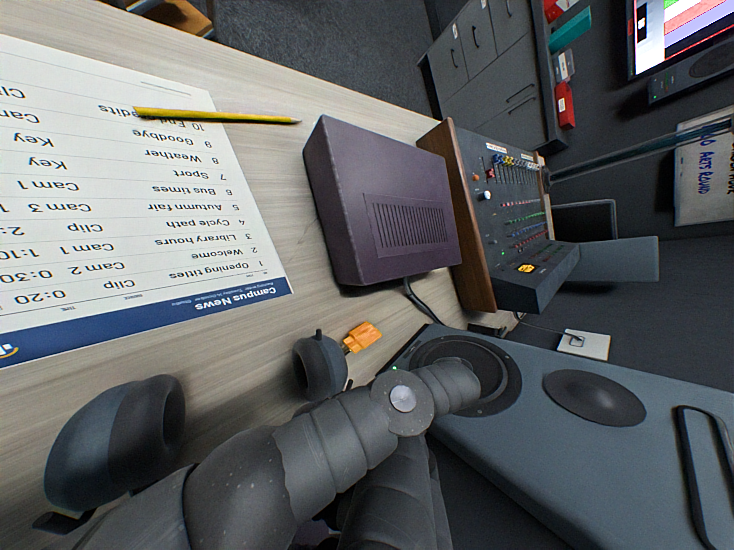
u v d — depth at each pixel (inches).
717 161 40.83
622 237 55.08
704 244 41.44
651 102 41.01
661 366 16.33
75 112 5.66
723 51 34.25
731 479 4.46
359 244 8.11
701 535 4.00
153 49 6.65
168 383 5.56
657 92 40.07
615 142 49.12
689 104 40.59
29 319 5.17
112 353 6.00
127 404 4.63
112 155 6.05
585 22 37.96
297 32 39.02
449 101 58.56
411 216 10.01
